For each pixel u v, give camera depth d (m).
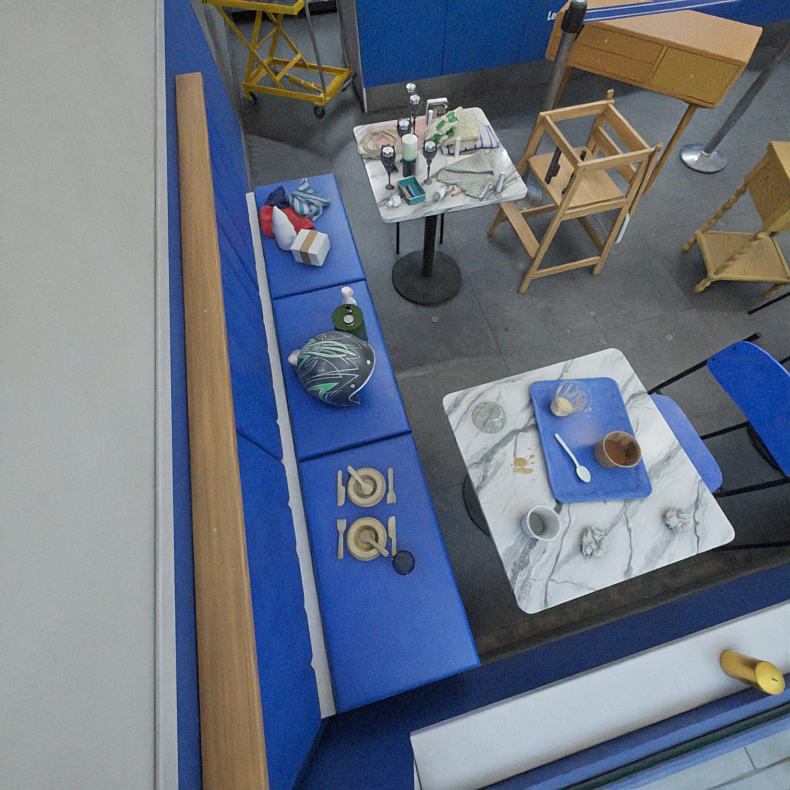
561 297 2.129
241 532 0.729
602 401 1.066
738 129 2.758
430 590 1.109
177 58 1.496
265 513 0.919
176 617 0.622
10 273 0.475
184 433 0.800
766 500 1.660
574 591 0.870
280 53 3.226
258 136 2.752
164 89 1.210
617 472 0.982
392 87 2.754
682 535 0.919
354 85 3.010
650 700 0.935
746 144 2.685
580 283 2.170
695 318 2.065
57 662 0.408
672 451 1.007
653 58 1.929
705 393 1.877
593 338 2.015
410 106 1.437
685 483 0.971
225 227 1.247
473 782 0.874
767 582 1.326
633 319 2.064
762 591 1.261
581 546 0.910
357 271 1.621
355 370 1.156
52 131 0.626
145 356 0.728
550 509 0.859
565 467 0.988
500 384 1.092
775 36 3.184
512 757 0.892
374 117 2.840
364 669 1.031
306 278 1.604
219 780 0.578
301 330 1.492
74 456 0.500
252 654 0.647
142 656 0.528
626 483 0.970
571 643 1.299
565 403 1.052
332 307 1.538
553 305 2.106
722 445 1.765
